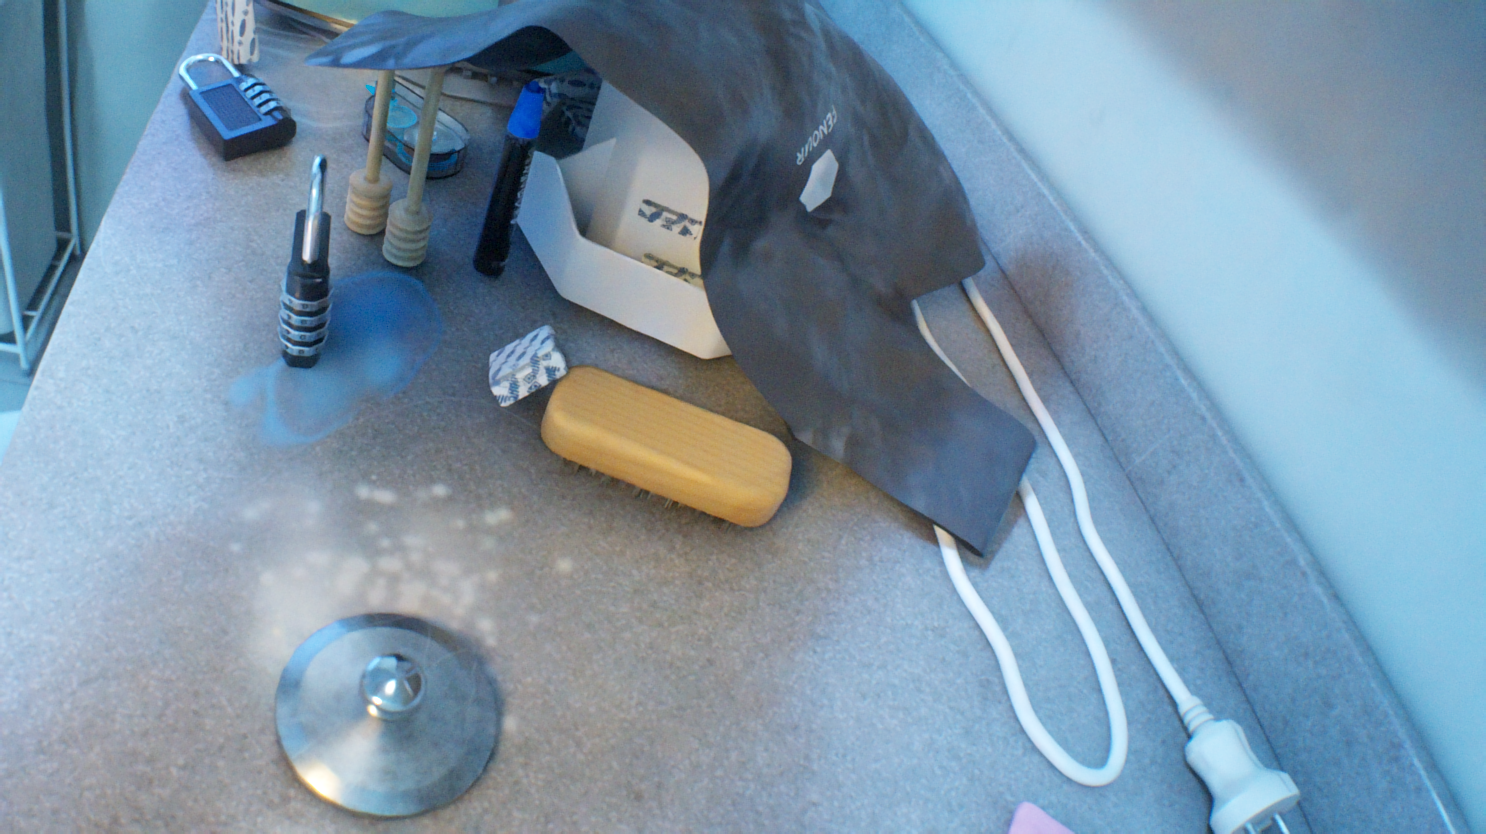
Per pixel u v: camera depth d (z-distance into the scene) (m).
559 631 0.303
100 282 0.380
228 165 0.464
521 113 0.397
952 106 0.631
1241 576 0.341
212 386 0.352
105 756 0.231
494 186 0.419
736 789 0.267
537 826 0.246
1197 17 0.433
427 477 0.344
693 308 0.409
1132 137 0.474
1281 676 0.307
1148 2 0.470
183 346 0.364
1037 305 0.516
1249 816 0.248
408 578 0.307
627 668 0.297
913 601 0.341
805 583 0.340
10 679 0.240
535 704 0.279
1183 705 0.302
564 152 0.526
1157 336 0.425
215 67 0.534
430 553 0.317
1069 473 0.413
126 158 1.454
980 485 0.355
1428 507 0.271
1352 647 0.279
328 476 0.333
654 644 0.306
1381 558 0.287
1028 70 0.572
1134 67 0.477
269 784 0.238
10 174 1.221
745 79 0.341
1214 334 0.399
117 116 1.408
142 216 0.419
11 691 0.237
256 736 0.249
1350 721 0.269
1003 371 0.473
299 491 0.325
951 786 0.277
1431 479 0.273
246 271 0.408
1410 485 0.282
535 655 0.294
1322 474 0.324
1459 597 0.249
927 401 0.379
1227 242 0.399
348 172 0.483
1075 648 0.334
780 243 0.389
